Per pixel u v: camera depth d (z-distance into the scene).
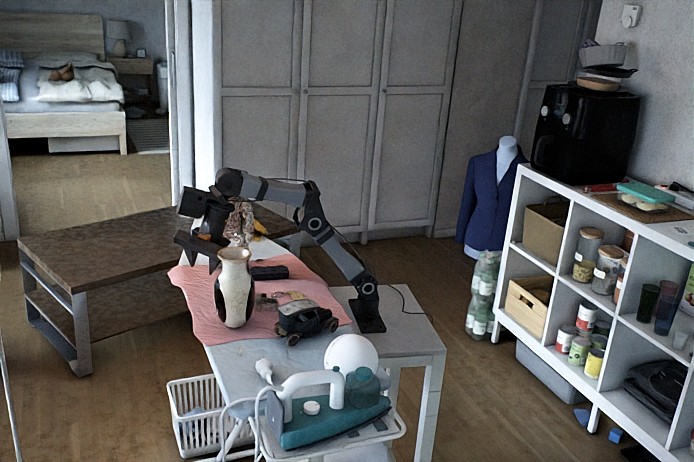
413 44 4.031
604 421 2.892
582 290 2.765
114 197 4.939
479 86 4.326
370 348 1.468
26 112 5.510
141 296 3.283
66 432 2.602
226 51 3.631
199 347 3.198
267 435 1.368
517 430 2.793
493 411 2.899
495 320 3.367
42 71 6.355
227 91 3.703
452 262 4.288
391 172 4.312
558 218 3.194
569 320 3.021
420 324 1.979
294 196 1.761
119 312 3.131
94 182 5.205
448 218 4.636
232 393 1.461
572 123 2.715
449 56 4.140
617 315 2.589
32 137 5.564
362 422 1.404
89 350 2.900
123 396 2.824
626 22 2.885
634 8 2.851
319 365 1.581
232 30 3.601
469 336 3.460
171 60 4.141
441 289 3.928
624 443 2.768
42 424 2.636
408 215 4.489
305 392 1.482
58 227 4.375
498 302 3.309
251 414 1.416
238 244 1.955
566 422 2.866
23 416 2.672
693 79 2.646
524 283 3.275
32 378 2.898
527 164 3.068
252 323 1.732
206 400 2.694
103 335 2.944
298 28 3.719
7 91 5.488
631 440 2.789
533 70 4.427
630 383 2.703
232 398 1.445
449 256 4.371
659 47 2.780
